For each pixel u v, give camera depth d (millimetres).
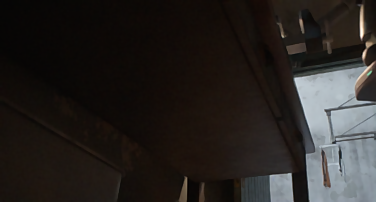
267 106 1185
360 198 6886
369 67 1773
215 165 1709
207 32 853
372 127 7184
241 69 992
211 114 1234
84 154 473
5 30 842
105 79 1032
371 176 6938
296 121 1589
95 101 1147
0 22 817
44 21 815
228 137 1412
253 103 1166
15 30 842
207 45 897
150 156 1728
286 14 3879
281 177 7434
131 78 1029
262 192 3086
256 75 1031
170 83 1054
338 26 3667
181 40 879
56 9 782
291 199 7253
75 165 455
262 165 1713
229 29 844
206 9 785
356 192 6937
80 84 1055
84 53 922
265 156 1605
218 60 954
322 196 7097
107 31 847
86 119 1321
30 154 388
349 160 7137
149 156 1720
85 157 474
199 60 953
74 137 1251
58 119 1189
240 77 1028
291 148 1537
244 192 2550
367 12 1939
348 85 7559
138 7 778
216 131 1360
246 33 874
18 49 906
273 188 7419
